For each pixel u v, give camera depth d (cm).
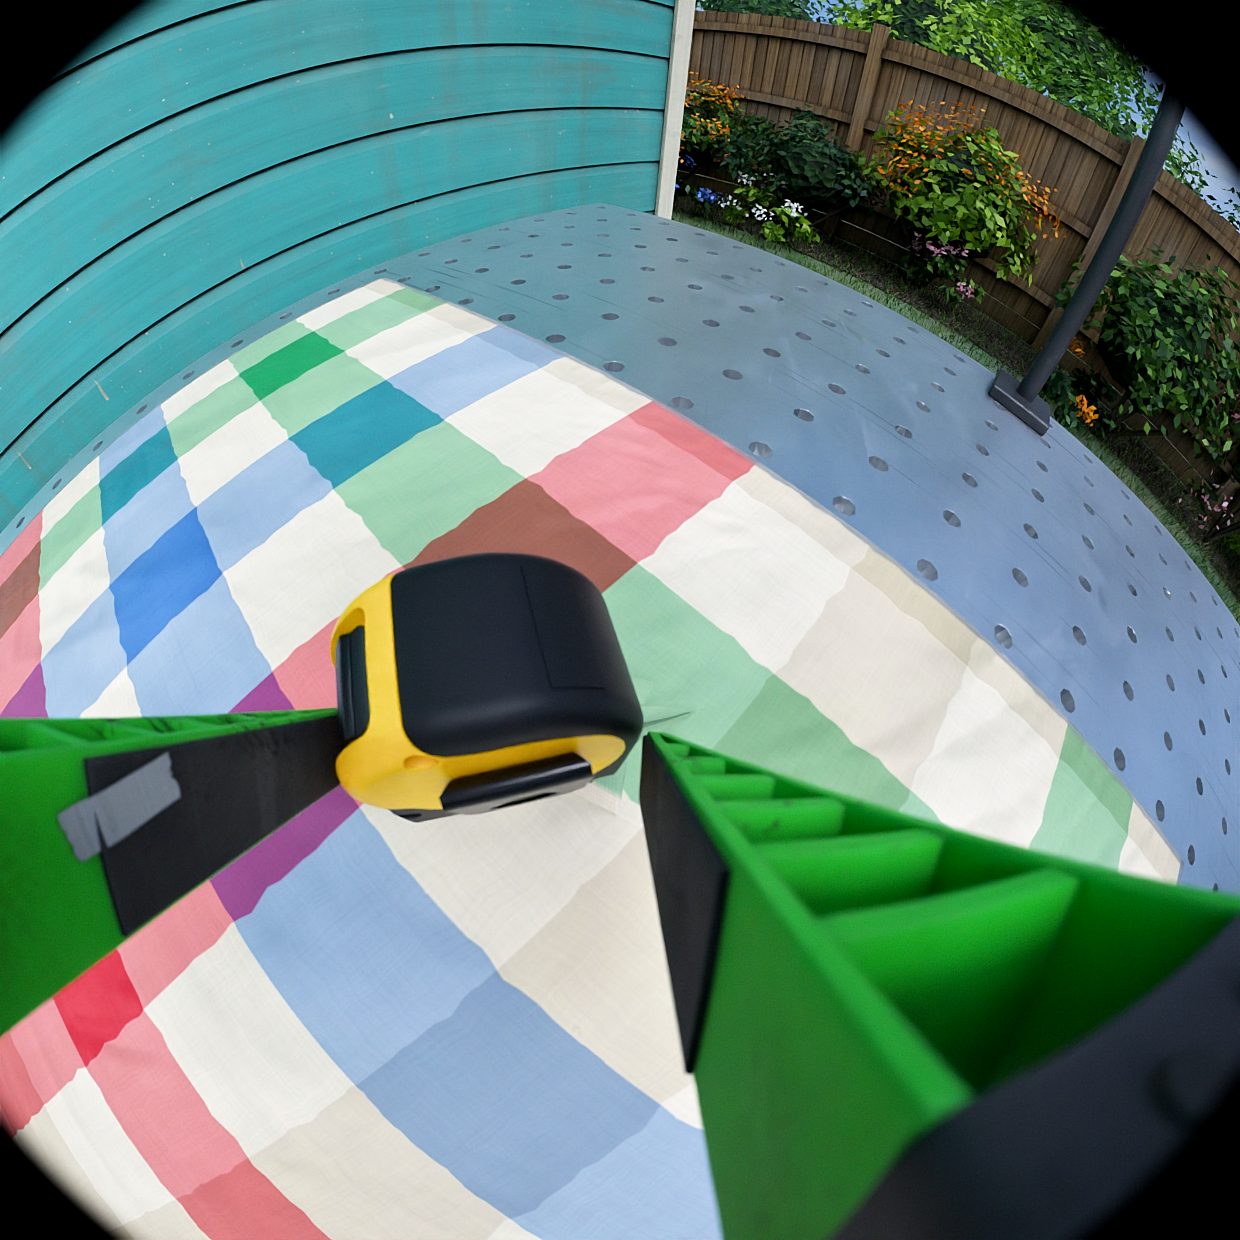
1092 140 85.4
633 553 18.9
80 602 16.7
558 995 11.4
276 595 17.4
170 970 9.9
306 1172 7.1
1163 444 177.3
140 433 23.7
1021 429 27.6
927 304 221.4
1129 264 88.3
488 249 36.7
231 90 19.7
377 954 11.6
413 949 11.8
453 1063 10.1
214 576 17.8
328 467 21.0
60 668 14.8
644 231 40.7
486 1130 9.0
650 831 8.1
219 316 40.9
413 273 34.0
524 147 52.4
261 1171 6.6
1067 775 14.6
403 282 32.9
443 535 19.0
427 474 20.8
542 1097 9.8
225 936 11.0
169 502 20.1
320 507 19.7
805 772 14.9
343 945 11.6
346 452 21.6
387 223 49.1
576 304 29.9
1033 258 180.2
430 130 41.3
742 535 19.6
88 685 14.6
